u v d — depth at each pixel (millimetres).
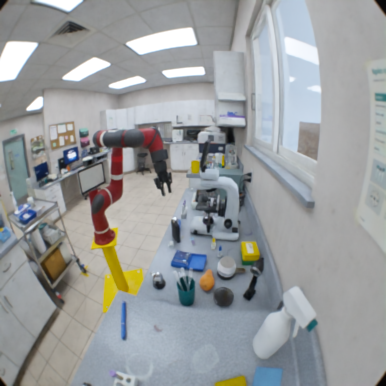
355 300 127
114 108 4958
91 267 1620
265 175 839
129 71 2967
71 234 2165
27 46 535
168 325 384
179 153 4864
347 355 76
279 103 739
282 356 247
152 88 4800
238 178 1368
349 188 202
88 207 3071
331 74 200
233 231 920
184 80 4294
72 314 998
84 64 1910
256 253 710
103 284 1431
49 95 2151
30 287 659
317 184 335
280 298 447
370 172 135
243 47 1147
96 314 1089
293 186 445
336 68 173
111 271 1232
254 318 383
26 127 2823
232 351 301
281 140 795
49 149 2511
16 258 578
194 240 943
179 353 306
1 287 337
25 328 431
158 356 294
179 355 301
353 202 188
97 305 1181
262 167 900
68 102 2829
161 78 3915
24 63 766
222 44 1983
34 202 1139
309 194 385
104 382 187
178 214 1222
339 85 184
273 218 685
